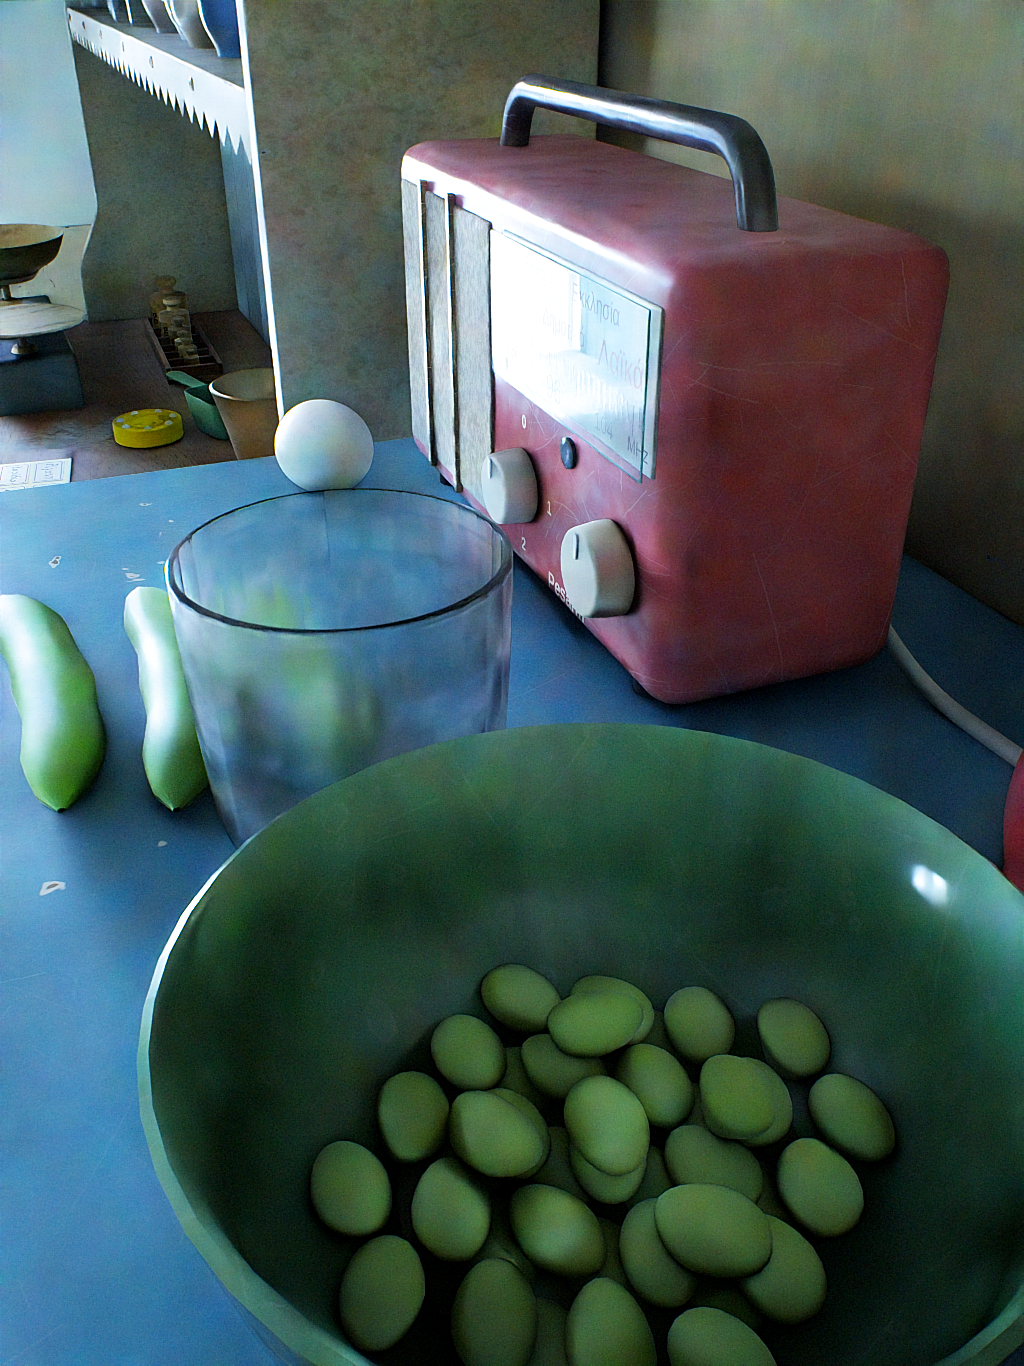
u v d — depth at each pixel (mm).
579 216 393
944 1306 204
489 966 280
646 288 349
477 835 279
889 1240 224
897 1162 236
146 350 1723
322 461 545
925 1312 206
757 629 394
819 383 357
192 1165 186
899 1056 250
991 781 381
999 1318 158
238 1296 160
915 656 448
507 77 686
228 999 229
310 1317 203
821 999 266
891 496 388
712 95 619
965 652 451
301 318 707
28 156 1915
